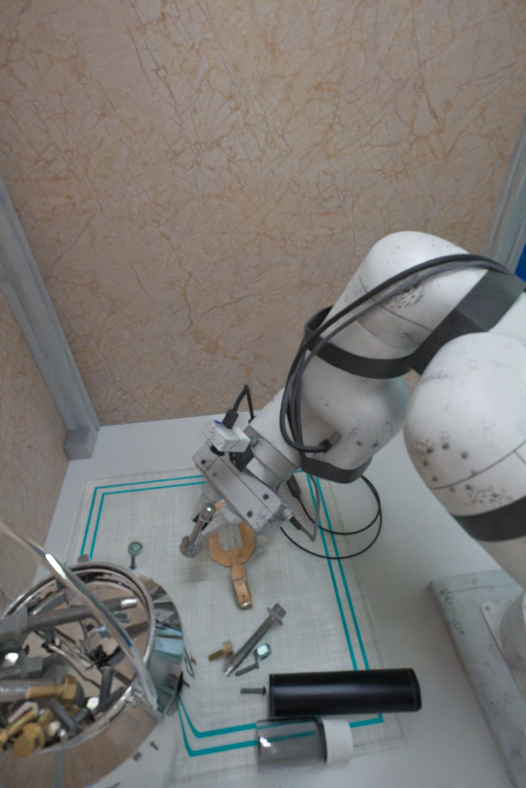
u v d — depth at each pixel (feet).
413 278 0.927
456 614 1.629
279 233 1.931
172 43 1.448
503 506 0.713
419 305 0.958
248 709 1.455
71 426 2.347
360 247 2.027
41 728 0.865
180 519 2.041
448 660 1.560
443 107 1.682
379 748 1.370
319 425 1.505
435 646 1.597
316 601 1.732
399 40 1.524
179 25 1.420
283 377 2.491
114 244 1.864
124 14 1.386
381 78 1.592
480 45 1.566
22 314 1.881
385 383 1.251
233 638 1.630
